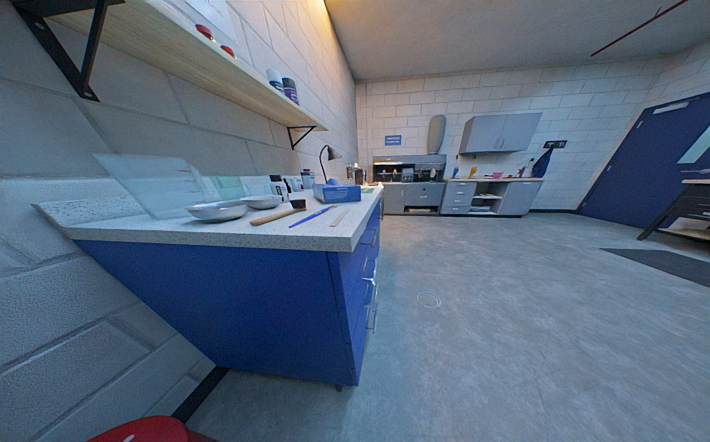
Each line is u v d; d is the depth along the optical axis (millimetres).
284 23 901
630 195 2335
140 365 422
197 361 551
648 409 539
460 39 1785
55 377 313
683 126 1933
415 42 1818
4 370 270
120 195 379
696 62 1868
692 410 536
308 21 1143
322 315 347
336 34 1681
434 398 572
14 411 279
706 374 629
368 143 2948
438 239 1954
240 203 369
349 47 1877
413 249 1704
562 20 1577
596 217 2707
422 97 2532
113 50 361
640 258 1462
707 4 1443
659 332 795
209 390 590
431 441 480
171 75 456
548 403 556
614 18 1564
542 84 2303
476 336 787
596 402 557
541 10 1477
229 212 308
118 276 367
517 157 2782
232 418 531
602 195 2643
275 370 558
